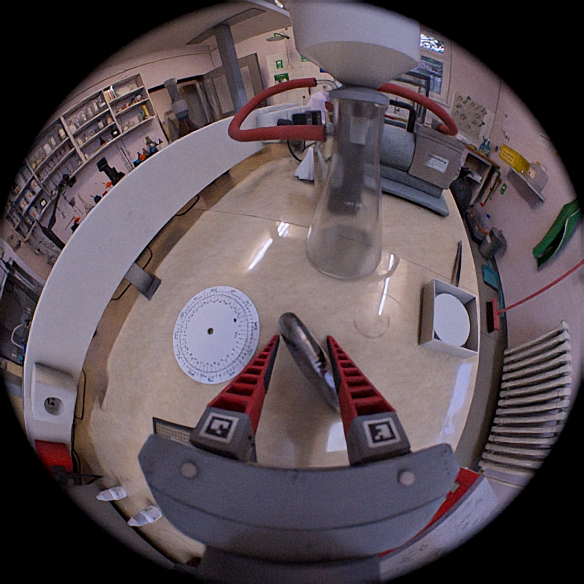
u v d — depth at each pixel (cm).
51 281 7.0
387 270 21.1
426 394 13.6
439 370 14.4
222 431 5.7
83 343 12.9
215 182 40.0
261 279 22.5
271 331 19.2
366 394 8.8
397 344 16.8
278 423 14.6
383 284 20.3
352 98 6.1
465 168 82.8
